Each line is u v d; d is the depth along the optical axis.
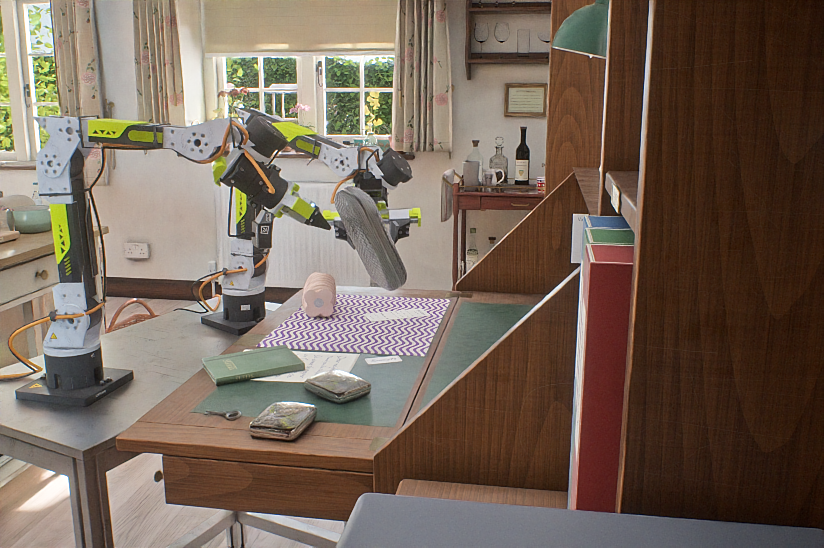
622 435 0.542
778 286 0.494
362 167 1.513
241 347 1.427
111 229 4.703
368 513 0.514
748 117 0.475
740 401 0.515
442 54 4.044
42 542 2.151
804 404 0.508
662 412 0.525
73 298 1.285
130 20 4.393
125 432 1.065
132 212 4.655
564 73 2.243
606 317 0.573
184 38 4.433
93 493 1.142
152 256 4.697
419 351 1.404
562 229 1.773
